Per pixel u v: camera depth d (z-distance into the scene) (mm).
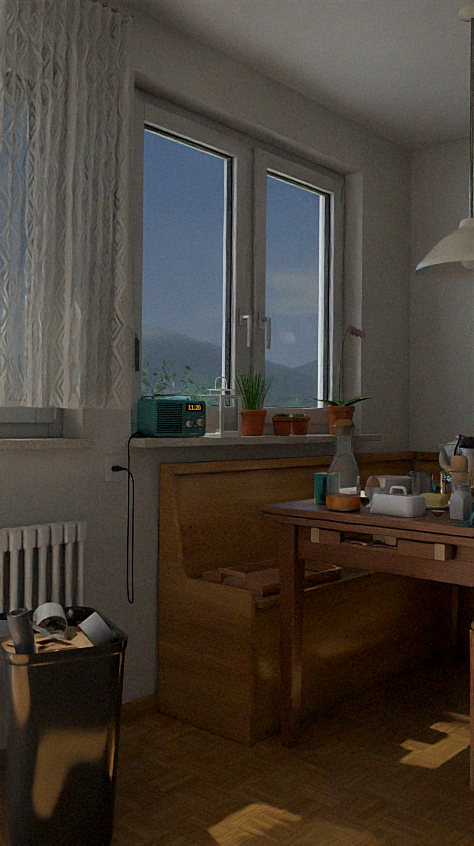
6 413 2338
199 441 2697
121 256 2562
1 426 2348
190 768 2240
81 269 2313
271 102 3136
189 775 2196
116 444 2551
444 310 3837
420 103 3365
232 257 3114
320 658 2671
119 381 2559
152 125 2792
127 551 2545
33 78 2410
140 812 1988
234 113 2971
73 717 1740
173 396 2680
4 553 2186
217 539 2822
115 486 2548
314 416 3497
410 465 3902
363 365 3649
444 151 3845
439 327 3855
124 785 2133
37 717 1704
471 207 2577
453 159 3813
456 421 3789
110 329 2530
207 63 2860
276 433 3111
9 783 1728
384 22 2682
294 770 2234
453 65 3002
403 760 2307
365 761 2298
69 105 2509
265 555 3010
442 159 3852
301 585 2397
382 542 2181
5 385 2162
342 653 2770
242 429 2983
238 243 3111
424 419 3906
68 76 2268
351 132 3565
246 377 3181
